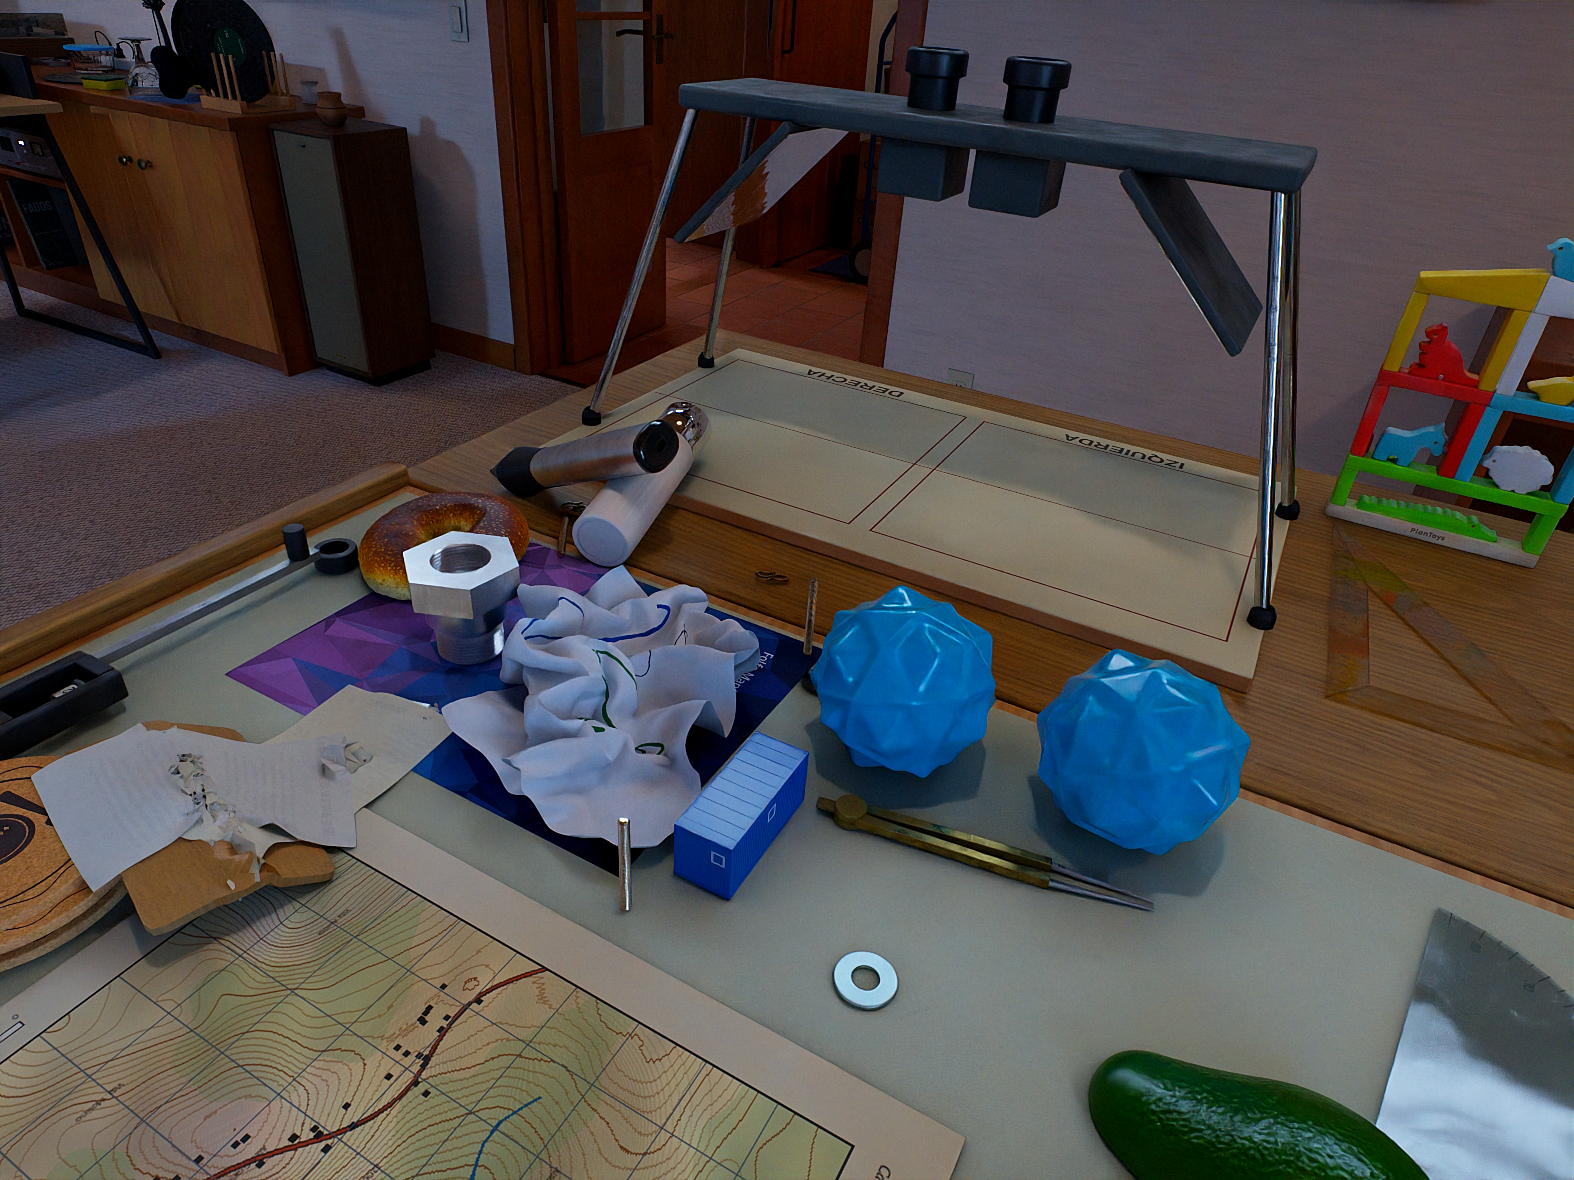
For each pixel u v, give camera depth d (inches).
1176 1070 13.49
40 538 90.37
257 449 108.74
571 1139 12.68
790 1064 13.74
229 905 15.39
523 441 30.94
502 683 20.64
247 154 113.37
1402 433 28.34
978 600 24.31
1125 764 16.01
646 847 16.51
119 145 121.56
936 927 16.04
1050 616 23.53
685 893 16.30
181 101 117.51
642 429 23.76
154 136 117.58
